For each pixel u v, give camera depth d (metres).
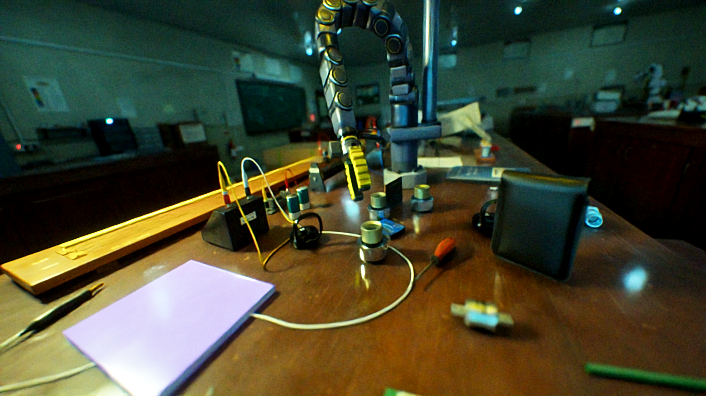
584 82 7.270
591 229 0.458
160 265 0.463
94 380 0.254
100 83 3.729
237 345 0.280
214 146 3.195
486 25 6.239
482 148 1.095
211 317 0.310
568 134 3.309
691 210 1.510
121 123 3.706
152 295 0.363
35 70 3.152
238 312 0.315
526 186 0.327
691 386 0.201
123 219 2.373
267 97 6.962
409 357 0.249
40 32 3.172
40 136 3.221
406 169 0.798
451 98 8.869
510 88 8.056
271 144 7.251
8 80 2.968
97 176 2.169
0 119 2.932
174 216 0.625
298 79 8.279
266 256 0.462
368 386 0.226
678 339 0.244
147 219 0.611
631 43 6.628
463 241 0.455
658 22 6.329
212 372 0.251
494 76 8.133
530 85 7.816
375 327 0.288
